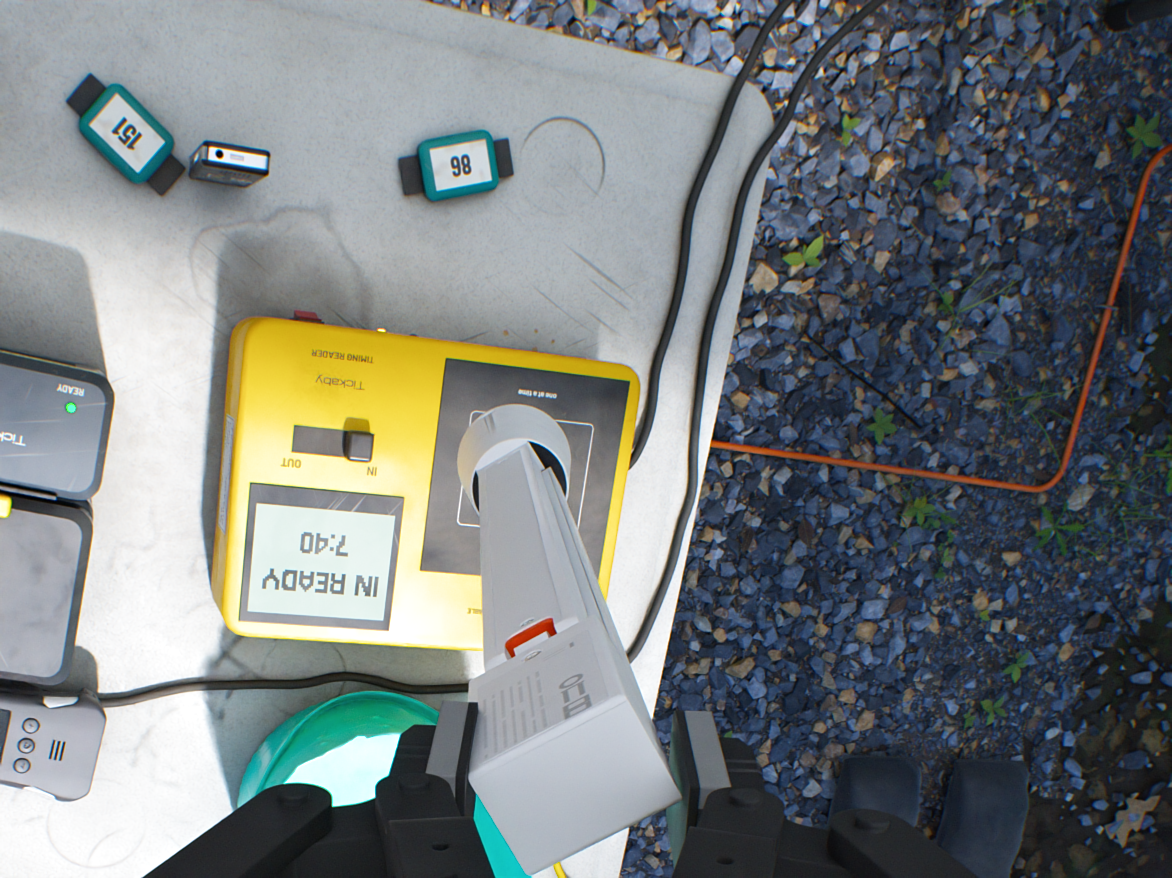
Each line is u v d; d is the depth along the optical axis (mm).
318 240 847
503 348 825
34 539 760
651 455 947
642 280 907
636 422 936
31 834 918
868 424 1799
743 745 247
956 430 1838
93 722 862
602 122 868
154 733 918
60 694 860
